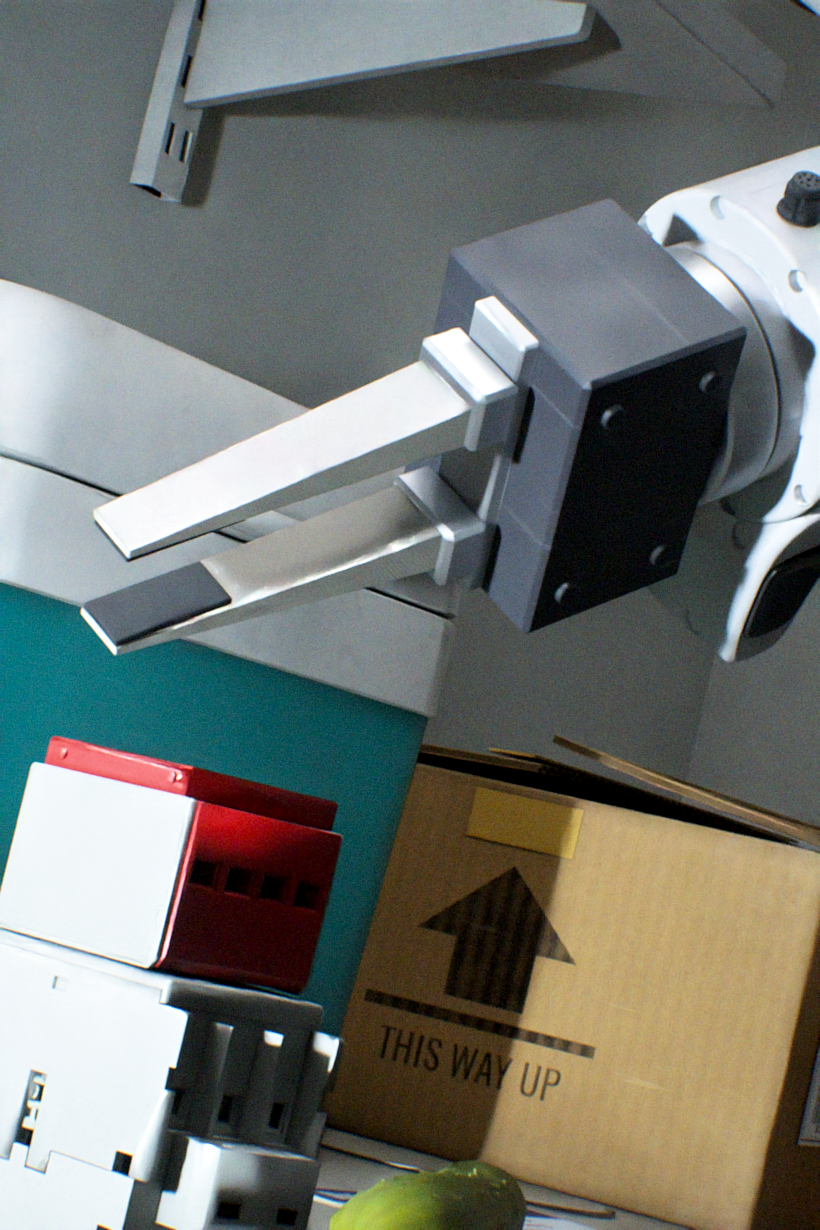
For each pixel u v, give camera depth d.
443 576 0.830
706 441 0.830
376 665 1.159
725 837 1.328
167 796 0.649
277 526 1.072
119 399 1.013
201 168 1.616
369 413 0.791
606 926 1.343
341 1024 1.194
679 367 0.801
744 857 1.323
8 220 1.488
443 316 0.824
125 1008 0.644
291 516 1.101
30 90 1.485
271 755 1.117
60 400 0.988
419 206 1.808
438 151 1.816
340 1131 1.378
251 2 1.561
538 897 1.357
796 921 1.310
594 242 0.822
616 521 0.830
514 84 1.878
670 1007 1.326
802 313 0.832
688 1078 1.318
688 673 2.233
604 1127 1.330
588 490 0.813
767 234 0.834
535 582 0.828
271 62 1.551
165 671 1.056
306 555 0.810
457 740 1.956
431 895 1.377
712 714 2.261
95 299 1.557
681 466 0.831
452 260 0.813
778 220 0.836
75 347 0.992
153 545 0.760
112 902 0.653
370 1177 1.213
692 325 0.806
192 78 1.569
